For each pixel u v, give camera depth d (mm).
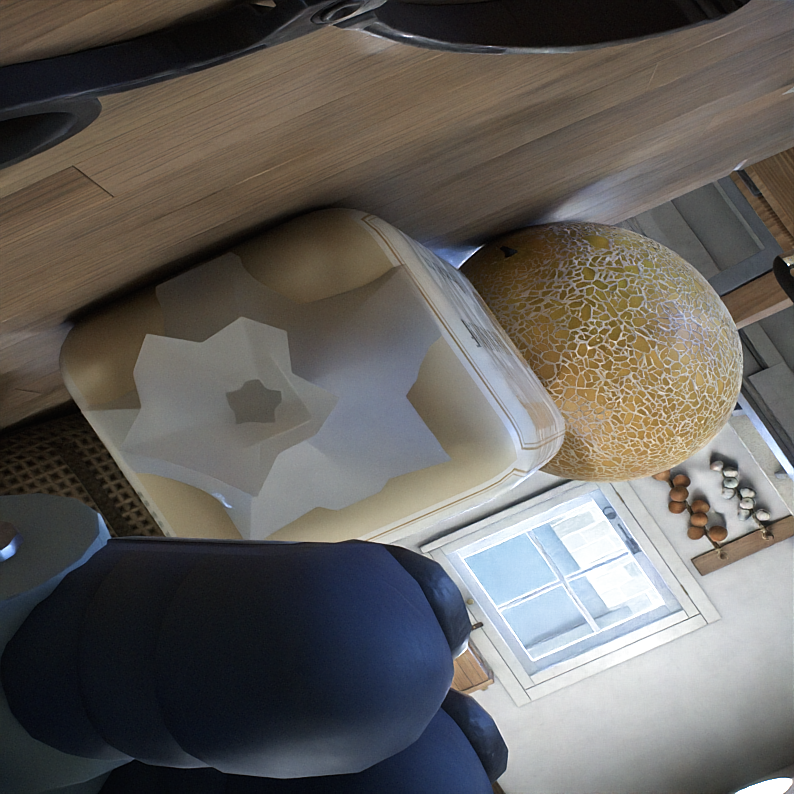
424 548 6090
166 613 69
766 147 896
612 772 6035
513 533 6211
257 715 67
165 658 68
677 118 660
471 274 762
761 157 935
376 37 362
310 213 519
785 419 3060
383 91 413
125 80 290
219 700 67
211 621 68
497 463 502
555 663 6181
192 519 509
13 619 71
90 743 72
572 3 387
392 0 336
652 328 734
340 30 345
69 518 77
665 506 6096
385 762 77
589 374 731
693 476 6100
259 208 488
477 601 6198
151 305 514
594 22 388
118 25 285
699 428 764
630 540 6150
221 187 440
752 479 6090
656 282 741
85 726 71
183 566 71
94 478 702
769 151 922
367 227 511
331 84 385
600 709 6053
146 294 519
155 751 70
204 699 67
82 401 521
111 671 69
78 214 403
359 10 304
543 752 6050
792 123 839
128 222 434
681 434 759
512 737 6059
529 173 638
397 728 68
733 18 508
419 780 77
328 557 70
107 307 524
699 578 6073
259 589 68
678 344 738
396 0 341
